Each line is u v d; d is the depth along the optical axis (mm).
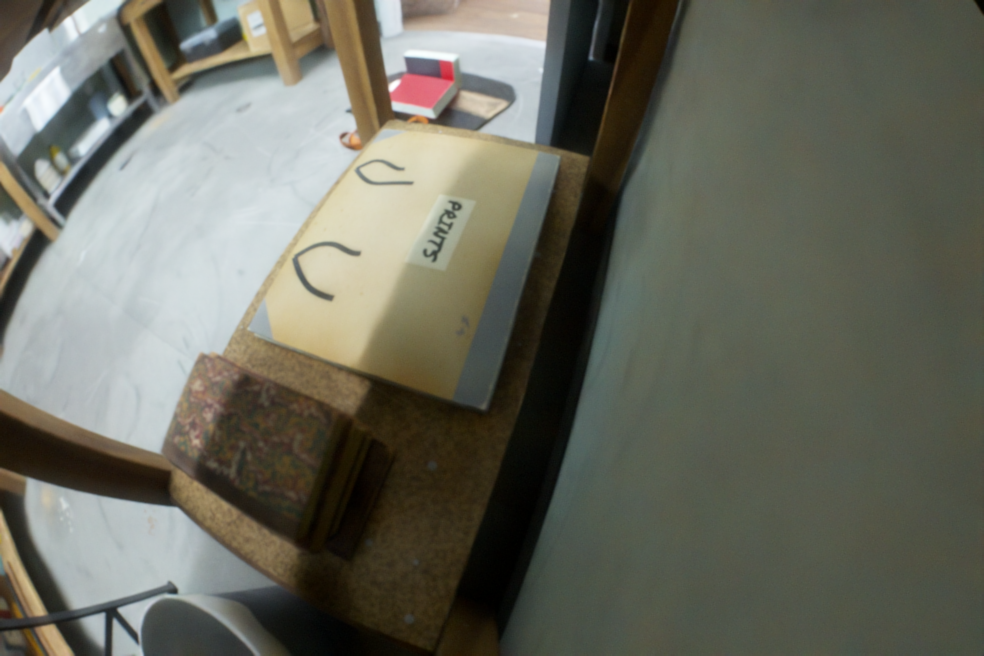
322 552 369
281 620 313
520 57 1280
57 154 815
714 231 197
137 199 972
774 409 102
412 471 418
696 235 229
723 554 98
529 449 613
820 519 61
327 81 1223
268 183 924
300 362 477
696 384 176
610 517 234
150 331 709
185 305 740
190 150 1079
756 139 147
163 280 779
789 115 110
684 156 290
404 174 607
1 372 602
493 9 1684
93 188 1100
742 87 163
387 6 1281
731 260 167
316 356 479
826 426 73
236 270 782
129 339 696
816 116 88
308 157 968
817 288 91
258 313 485
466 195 581
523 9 1699
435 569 367
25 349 667
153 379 650
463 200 576
